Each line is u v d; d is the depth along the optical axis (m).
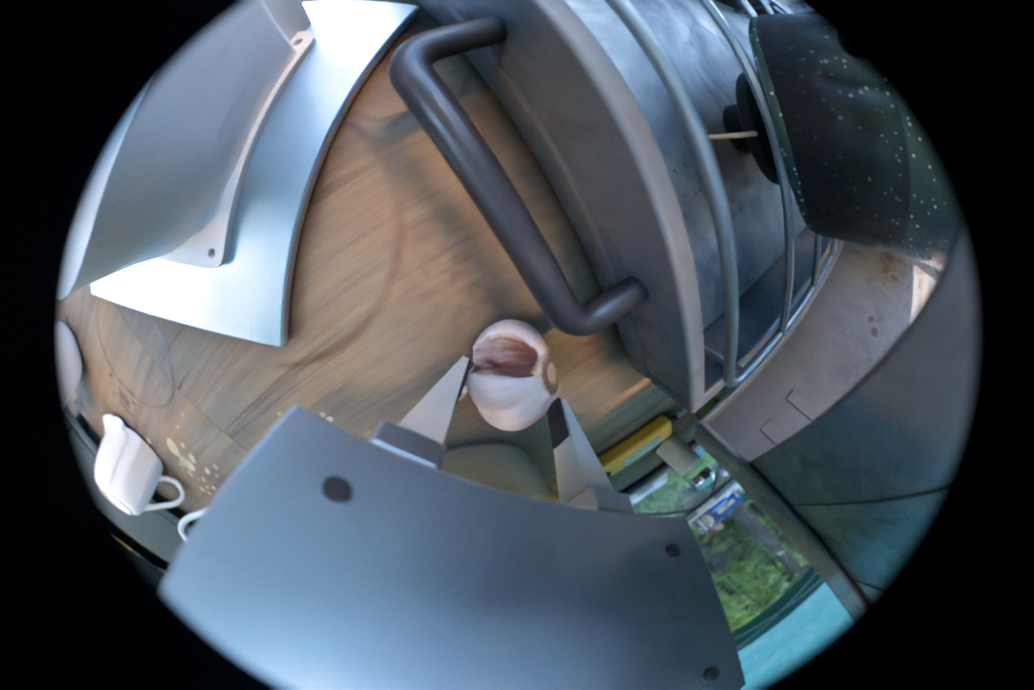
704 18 0.053
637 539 0.060
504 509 0.056
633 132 0.058
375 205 0.105
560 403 0.146
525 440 0.206
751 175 0.126
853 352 0.120
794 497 0.071
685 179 0.112
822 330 0.149
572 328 0.107
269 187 0.074
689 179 0.113
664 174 0.067
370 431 0.156
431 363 0.150
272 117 0.057
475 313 0.146
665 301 0.103
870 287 0.132
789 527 0.075
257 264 0.086
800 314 0.149
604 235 0.111
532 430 0.203
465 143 0.064
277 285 0.094
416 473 0.054
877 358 0.100
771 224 0.155
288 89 0.052
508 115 0.102
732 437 0.144
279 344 0.105
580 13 0.053
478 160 0.068
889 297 0.110
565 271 0.152
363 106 0.079
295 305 0.110
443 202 0.115
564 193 0.113
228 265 0.079
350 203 0.100
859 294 0.138
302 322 0.115
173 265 0.062
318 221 0.098
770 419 0.136
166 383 0.083
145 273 0.051
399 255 0.119
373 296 0.123
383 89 0.077
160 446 0.086
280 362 0.117
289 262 0.093
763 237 0.157
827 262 0.130
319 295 0.113
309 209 0.094
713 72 0.081
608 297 0.111
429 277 0.129
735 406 0.156
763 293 0.164
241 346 0.104
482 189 0.074
